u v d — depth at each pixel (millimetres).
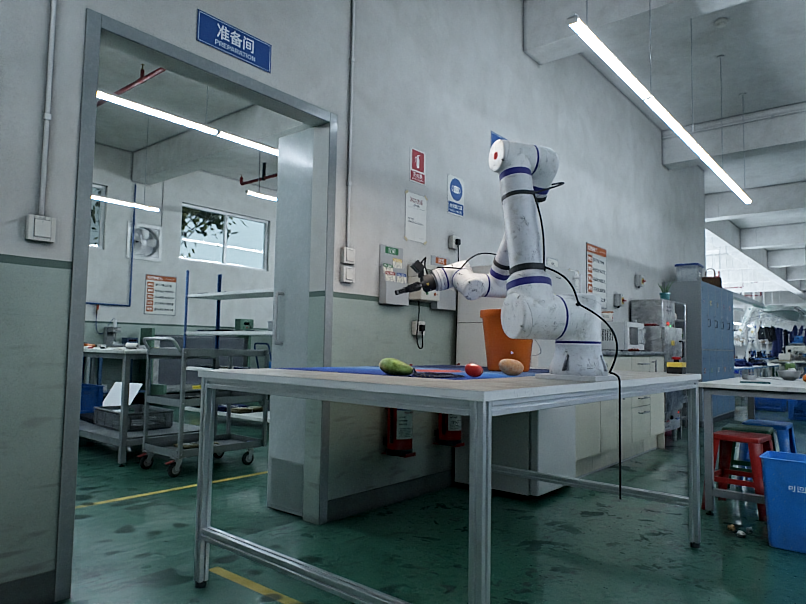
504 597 2214
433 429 3842
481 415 1474
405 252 3673
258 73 2853
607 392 2051
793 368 4219
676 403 6002
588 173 5932
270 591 2226
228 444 4382
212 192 10234
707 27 5349
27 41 2089
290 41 3012
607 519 3260
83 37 2235
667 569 2528
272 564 1964
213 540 2192
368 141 3442
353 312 3306
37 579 2060
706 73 6233
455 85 4151
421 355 3767
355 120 3363
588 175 5931
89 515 3152
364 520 3157
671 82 6457
